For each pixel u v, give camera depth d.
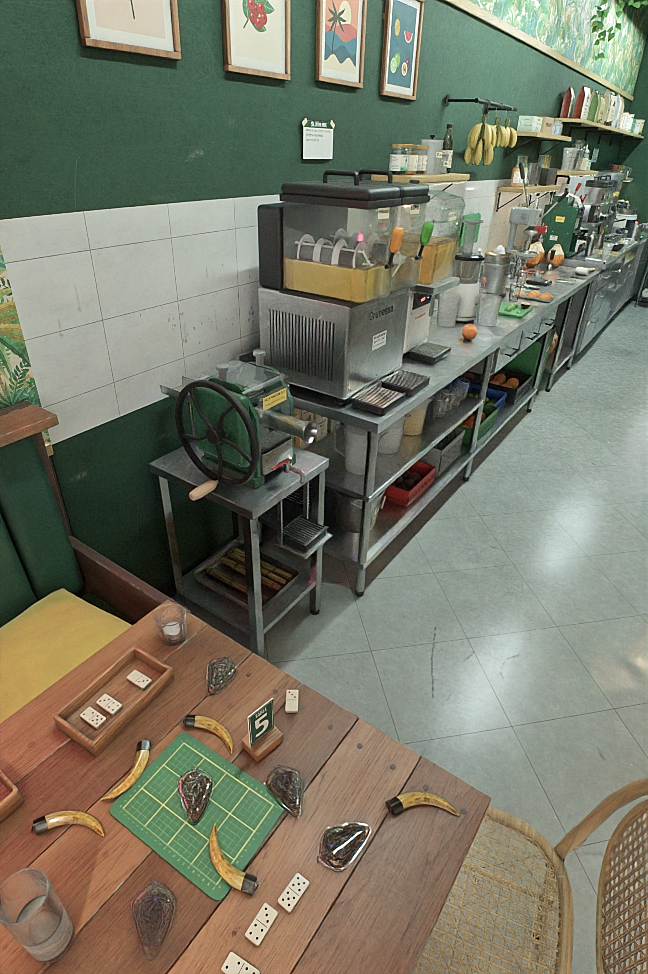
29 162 1.310
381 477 2.202
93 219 1.496
